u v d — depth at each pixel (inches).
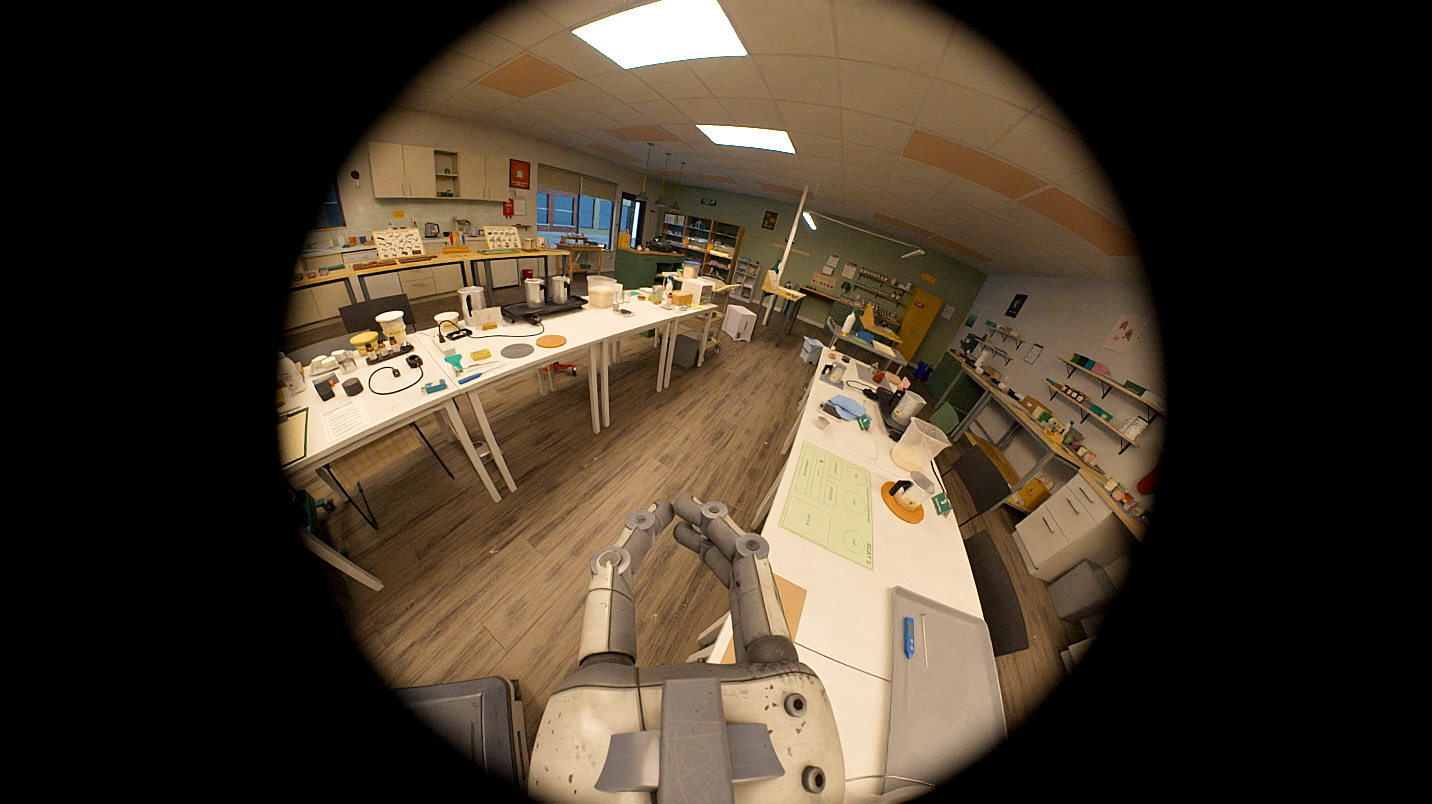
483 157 102.66
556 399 74.18
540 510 45.59
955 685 13.48
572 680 2.05
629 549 4.69
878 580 22.18
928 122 48.13
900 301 212.41
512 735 15.08
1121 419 48.99
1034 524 57.72
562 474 54.08
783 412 99.83
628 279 173.80
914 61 31.12
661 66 54.82
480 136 100.19
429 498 38.12
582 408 74.09
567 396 76.71
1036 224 64.36
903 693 13.36
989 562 24.48
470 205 117.61
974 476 47.41
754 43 40.44
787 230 229.30
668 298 83.47
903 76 36.52
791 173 135.25
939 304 185.15
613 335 56.13
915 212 121.05
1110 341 58.21
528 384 76.23
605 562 4.19
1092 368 61.61
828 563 23.17
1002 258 117.31
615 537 46.04
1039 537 53.87
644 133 114.69
